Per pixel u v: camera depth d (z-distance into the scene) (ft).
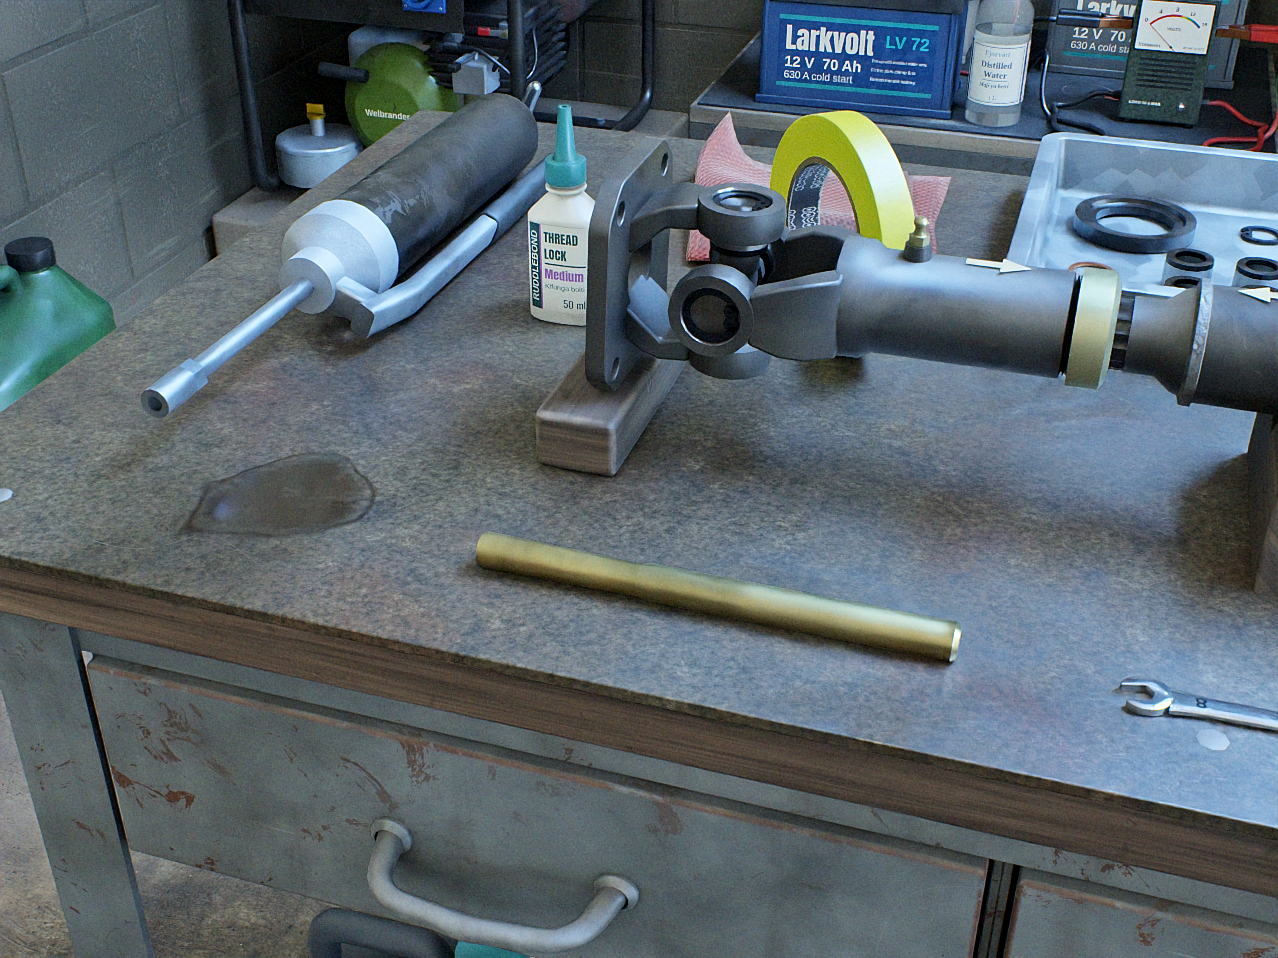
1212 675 1.917
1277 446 2.053
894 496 2.272
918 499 2.265
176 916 5.189
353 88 8.327
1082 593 2.065
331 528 2.197
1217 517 2.225
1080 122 7.518
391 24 7.739
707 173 3.194
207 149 8.446
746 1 9.560
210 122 8.431
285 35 9.033
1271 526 2.011
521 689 1.974
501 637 1.981
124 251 7.899
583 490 2.285
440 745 2.193
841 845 2.038
